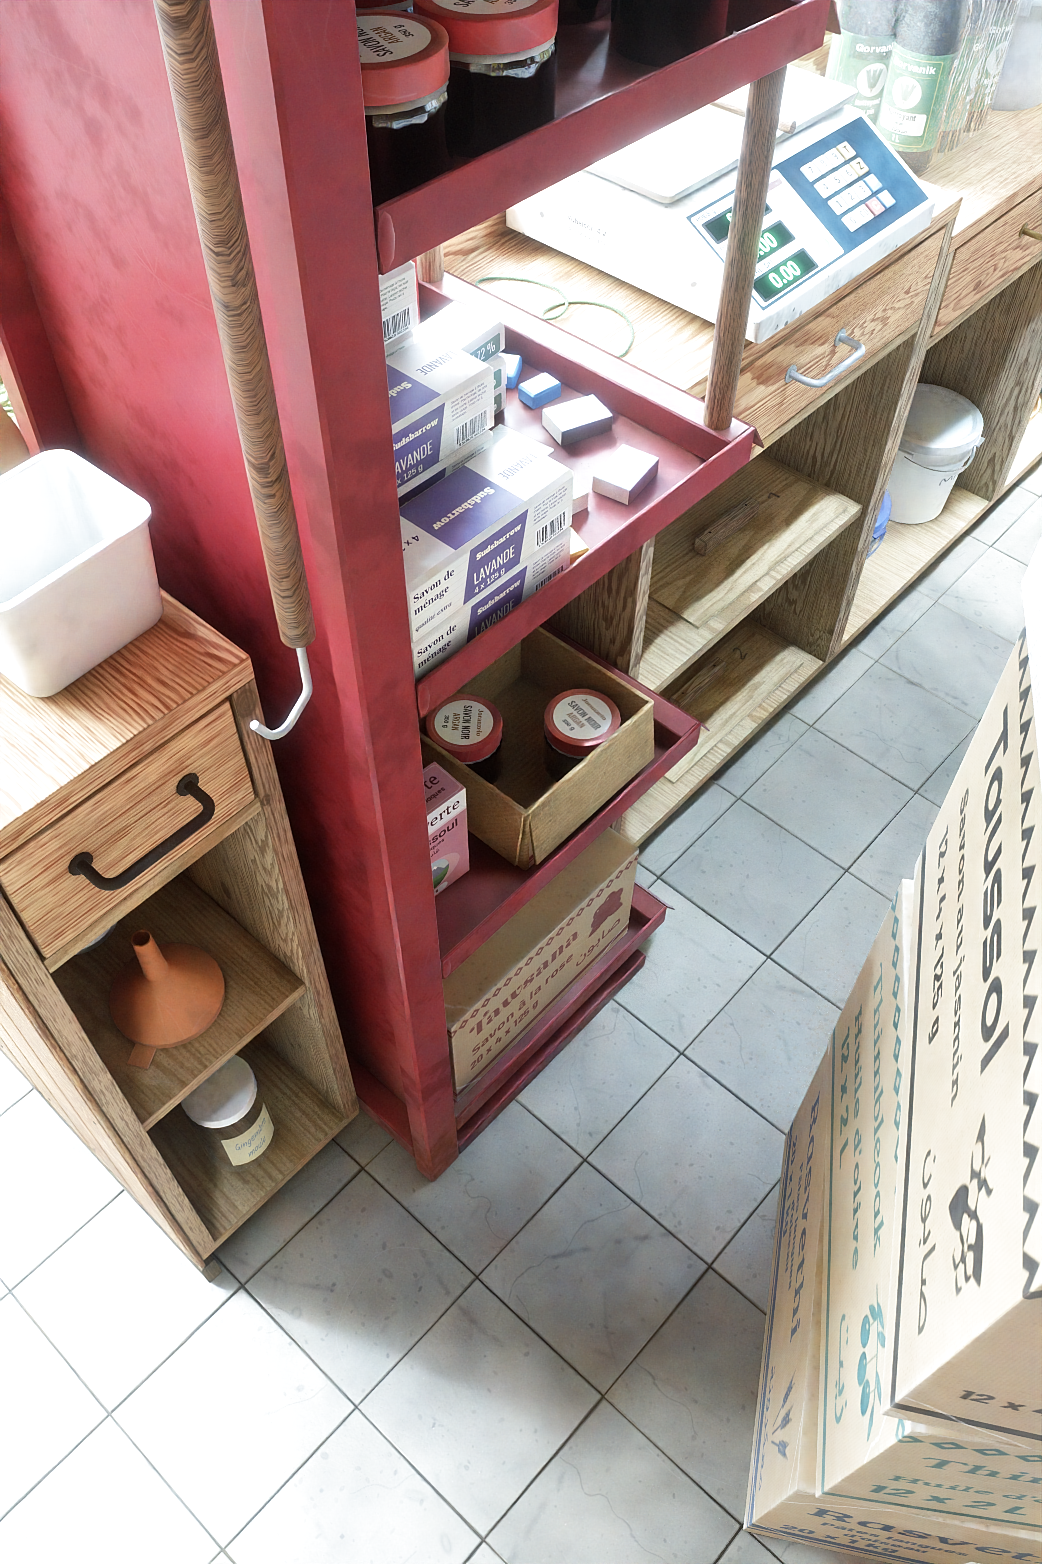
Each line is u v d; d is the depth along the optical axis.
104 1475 1.341
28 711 0.853
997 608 2.186
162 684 0.868
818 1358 1.134
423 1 0.648
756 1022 1.689
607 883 1.496
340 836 1.116
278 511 0.669
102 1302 1.456
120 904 0.933
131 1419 1.377
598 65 0.776
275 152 0.541
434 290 1.187
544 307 1.238
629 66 0.775
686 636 1.581
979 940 0.811
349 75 0.537
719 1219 1.523
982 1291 0.653
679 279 1.188
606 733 1.287
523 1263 1.490
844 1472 0.972
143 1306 1.454
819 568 1.875
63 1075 1.034
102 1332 1.435
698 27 0.751
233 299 0.568
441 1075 1.350
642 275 1.217
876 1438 0.892
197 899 1.312
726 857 1.856
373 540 0.738
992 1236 0.656
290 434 0.749
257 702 0.924
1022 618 2.171
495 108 0.668
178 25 0.472
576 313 1.231
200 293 0.723
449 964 1.187
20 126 0.752
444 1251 1.497
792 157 1.234
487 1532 1.312
